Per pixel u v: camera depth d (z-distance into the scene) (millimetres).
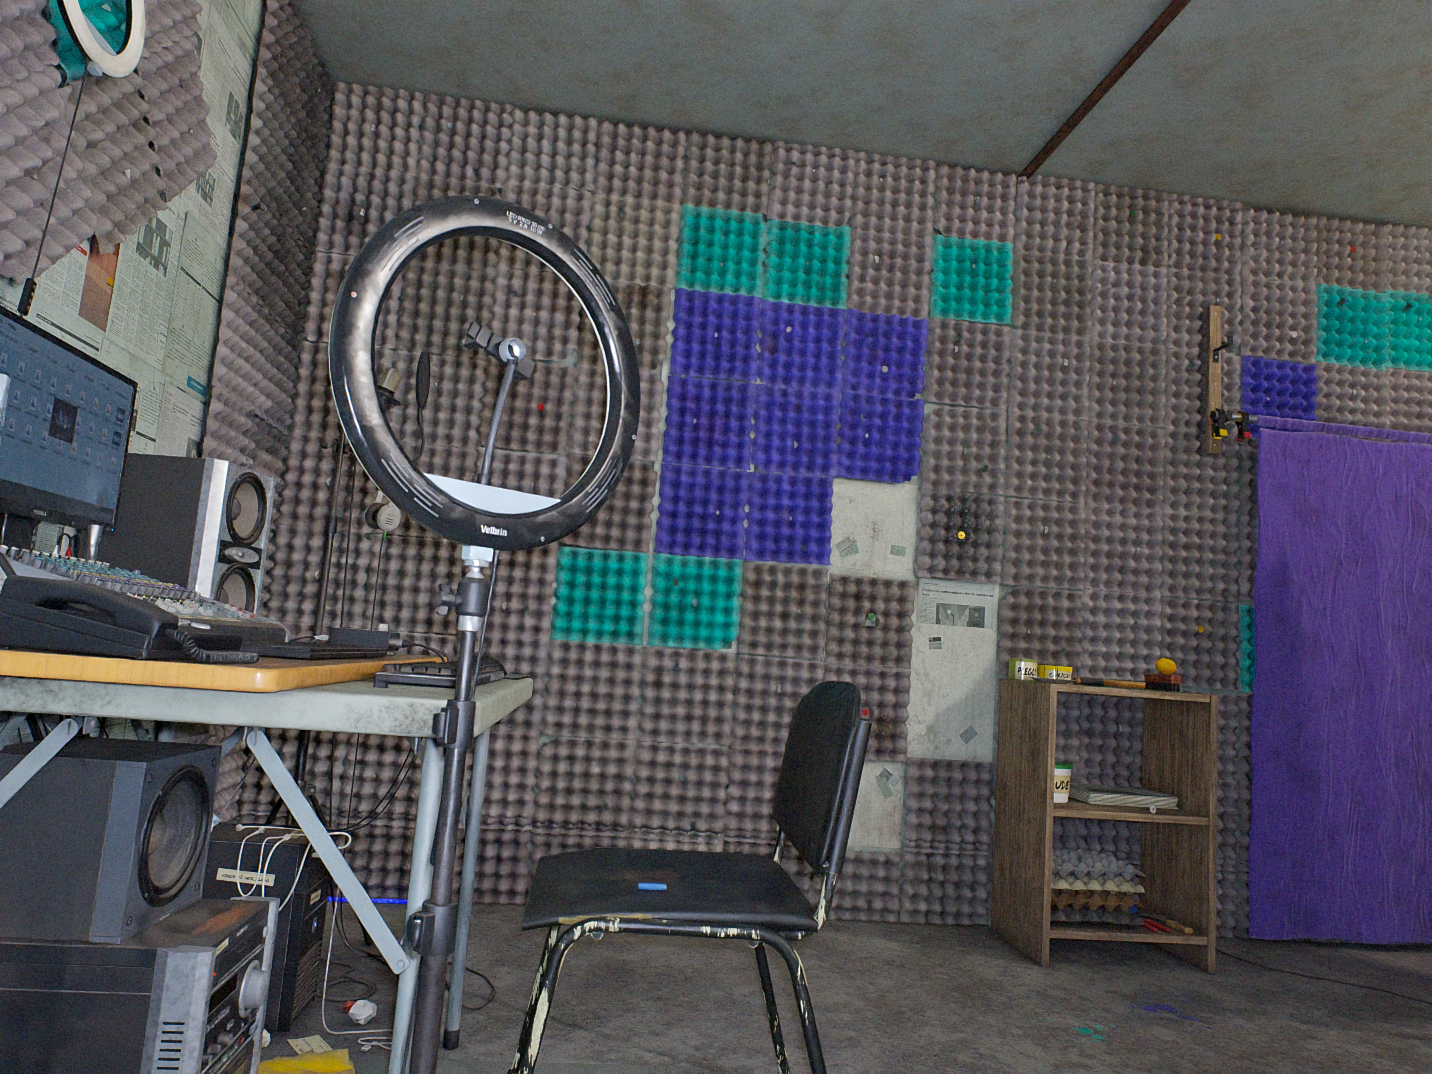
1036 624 3292
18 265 1674
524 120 3296
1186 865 2958
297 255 3028
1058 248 3464
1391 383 3546
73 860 1400
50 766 1413
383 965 2361
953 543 3286
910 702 3233
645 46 2902
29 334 1519
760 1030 2128
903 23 2712
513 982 2311
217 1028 1468
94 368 1712
